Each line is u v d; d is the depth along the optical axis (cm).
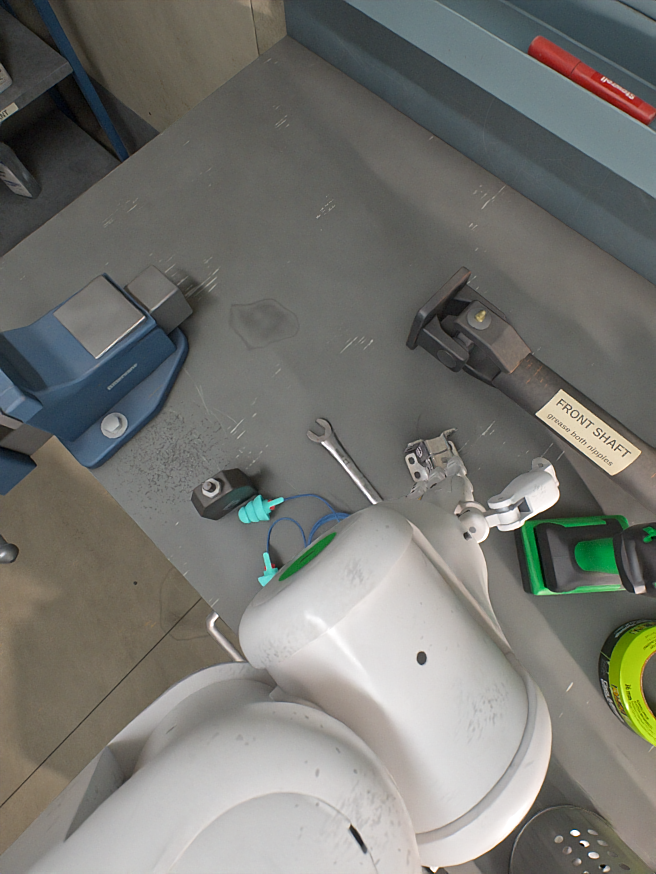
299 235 62.1
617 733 45.0
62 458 147.6
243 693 15.7
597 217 57.0
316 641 13.5
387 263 60.4
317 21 66.2
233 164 65.8
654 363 55.4
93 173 163.2
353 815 10.6
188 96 114.6
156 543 51.5
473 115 59.1
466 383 55.5
